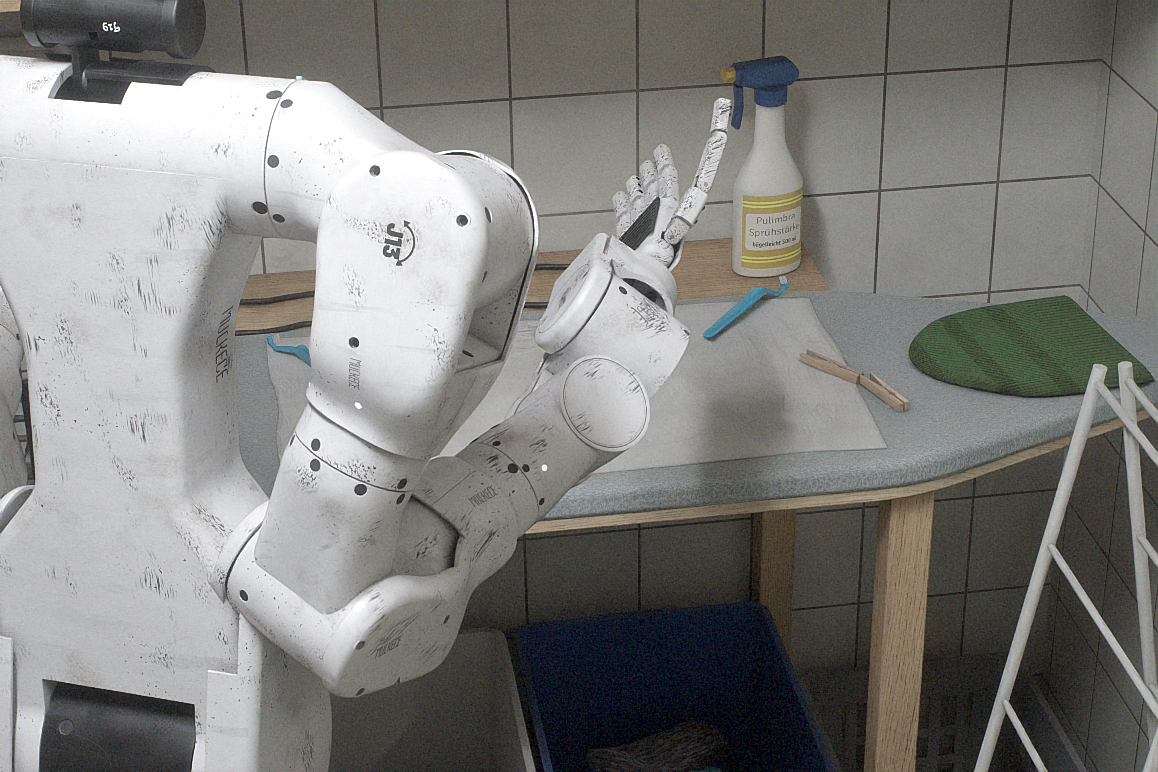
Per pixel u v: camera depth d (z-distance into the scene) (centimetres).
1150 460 261.4
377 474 138.3
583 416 162.8
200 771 152.3
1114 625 277.8
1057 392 225.4
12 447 172.8
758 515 284.2
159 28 138.2
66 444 147.3
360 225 133.1
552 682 283.3
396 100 254.6
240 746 149.7
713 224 268.1
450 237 131.7
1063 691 299.0
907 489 216.7
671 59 257.5
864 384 228.0
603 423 163.4
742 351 235.7
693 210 177.3
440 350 132.7
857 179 268.3
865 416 222.3
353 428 137.2
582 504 210.9
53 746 155.1
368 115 139.5
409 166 132.1
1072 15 262.6
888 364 232.7
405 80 253.7
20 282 143.9
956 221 273.0
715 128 180.3
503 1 251.1
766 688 280.6
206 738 150.2
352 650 142.4
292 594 144.2
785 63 247.7
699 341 238.0
